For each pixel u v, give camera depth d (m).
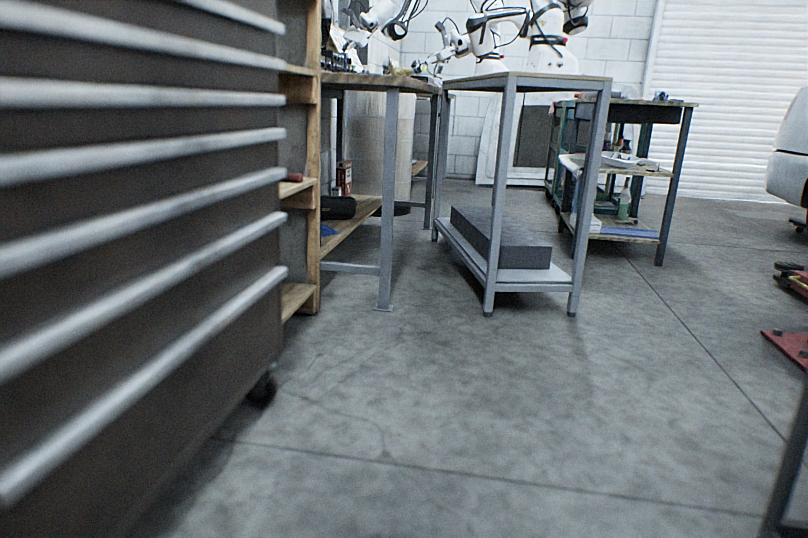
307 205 1.959
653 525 1.120
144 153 0.779
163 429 0.945
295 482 1.191
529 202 4.848
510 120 1.951
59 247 0.638
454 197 4.909
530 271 2.283
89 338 0.740
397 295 2.367
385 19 2.727
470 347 1.897
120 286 0.799
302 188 1.814
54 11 0.637
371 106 3.740
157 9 0.819
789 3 5.103
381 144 3.806
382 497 1.160
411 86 2.055
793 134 3.679
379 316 2.127
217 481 1.182
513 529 1.090
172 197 0.906
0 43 0.567
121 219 0.743
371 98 3.723
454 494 1.179
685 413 1.546
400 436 1.374
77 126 0.683
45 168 0.607
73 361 0.715
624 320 2.214
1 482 0.602
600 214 3.672
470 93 5.804
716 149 5.530
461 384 1.643
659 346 1.983
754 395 1.667
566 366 1.792
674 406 1.580
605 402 1.583
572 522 1.117
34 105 0.616
